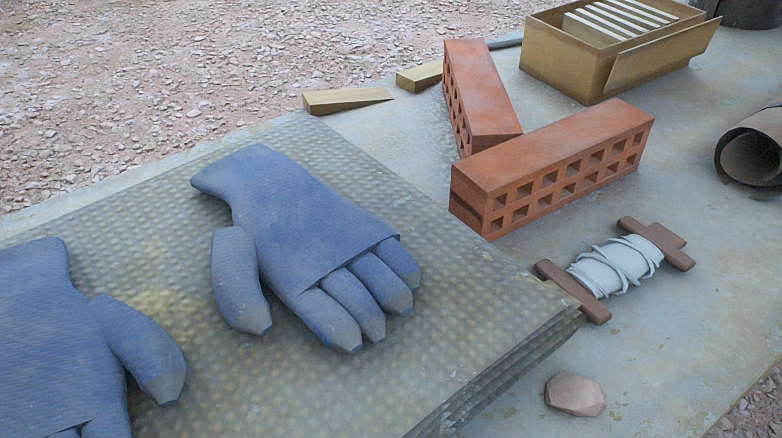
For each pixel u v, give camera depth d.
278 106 1.181
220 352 0.357
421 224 0.446
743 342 0.441
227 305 0.358
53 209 0.569
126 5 1.612
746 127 0.551
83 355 0.328
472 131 0.549
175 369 0.325
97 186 0.597
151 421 0.324
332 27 1.478
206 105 1.193
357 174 0.494
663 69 0.754
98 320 0.348
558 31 0.698
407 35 1.443
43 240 0.413
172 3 1.620
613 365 0.427
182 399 0.334
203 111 1.175
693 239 0.527
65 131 1.124
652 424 0.391
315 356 0.355
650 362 0.428
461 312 0.383
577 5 0.773
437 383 0.342
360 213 0.424
